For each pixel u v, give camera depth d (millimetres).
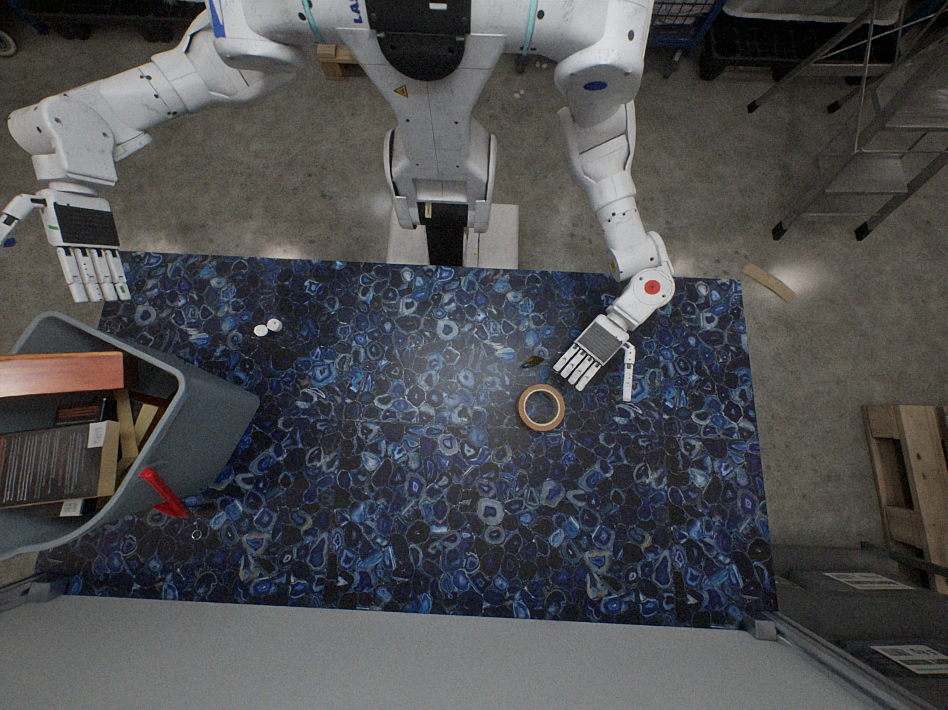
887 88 1352
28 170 1809
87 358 539
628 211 689
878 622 973
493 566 742
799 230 1758
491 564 743
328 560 743
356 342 837
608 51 389
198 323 845
